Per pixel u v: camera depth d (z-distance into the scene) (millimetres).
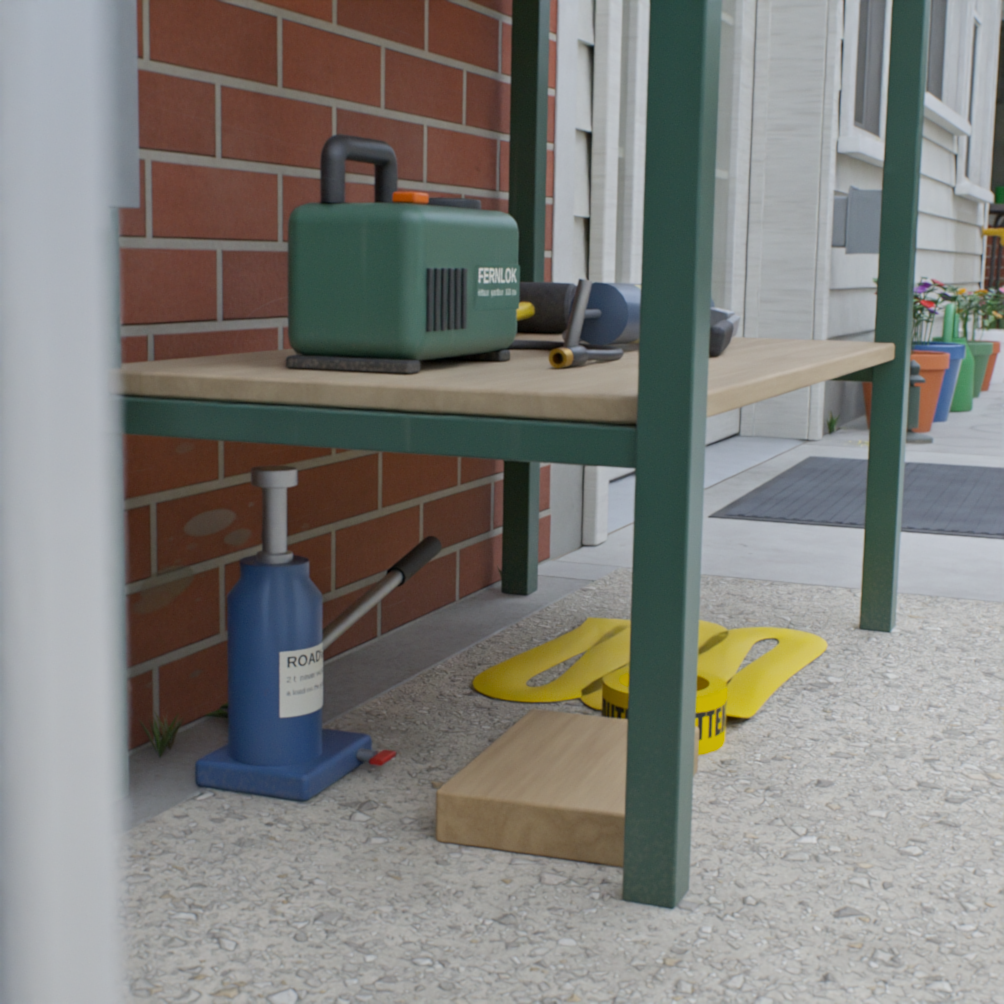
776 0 3570
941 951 948
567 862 1077
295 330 1161
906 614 1865
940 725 1415
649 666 986
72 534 119
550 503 2146
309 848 1094
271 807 1174
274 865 1063
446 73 1746
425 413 1046
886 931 975
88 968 125
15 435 114
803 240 3617
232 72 1355
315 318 1153
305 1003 867
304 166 1478
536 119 1848
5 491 114
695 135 932
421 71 1689
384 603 1701
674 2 926
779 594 1965
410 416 1032
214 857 1075
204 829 1127
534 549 1941
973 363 4515
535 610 1851
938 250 5580
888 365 1732
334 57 1515
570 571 2087
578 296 1364
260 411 1073
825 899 1022
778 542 2333
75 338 118
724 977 908
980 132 6465
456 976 903
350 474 1607
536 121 1848
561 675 1554
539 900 1012
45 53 113
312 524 1542
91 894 125
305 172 1481
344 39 1530
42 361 115
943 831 1149
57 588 118
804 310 3637
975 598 1962
